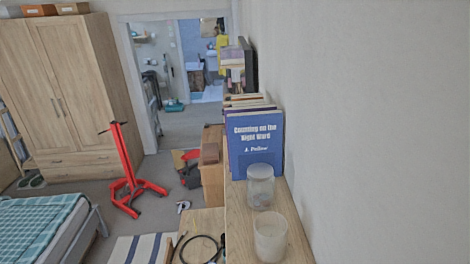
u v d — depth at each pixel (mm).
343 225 429
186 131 4627
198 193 3131
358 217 373
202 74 6422
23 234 1946
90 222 2328
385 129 290
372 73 307
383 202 306
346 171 400
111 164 3323
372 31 300
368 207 342
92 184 3397
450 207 211
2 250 1825
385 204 302
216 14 3185
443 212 218
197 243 1602
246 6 1752
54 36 2612
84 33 2613
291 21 647
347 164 395
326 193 497
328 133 462
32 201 2275
